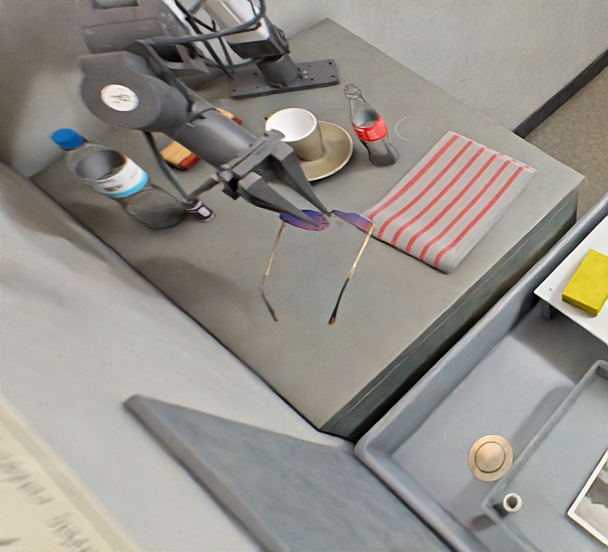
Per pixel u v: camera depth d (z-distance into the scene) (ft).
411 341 2.586
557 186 3.096
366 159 3.159
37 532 0.643
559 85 7.125
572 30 6.573
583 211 6.549
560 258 2.896
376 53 3.619
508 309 2.700
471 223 2.917
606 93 7.607
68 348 1.241
